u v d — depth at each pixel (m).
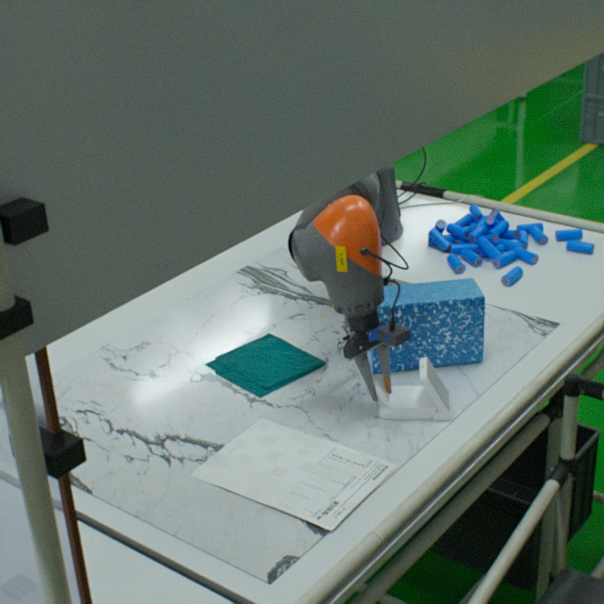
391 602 2.711
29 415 1.002
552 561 2.218
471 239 2.646
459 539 2.782
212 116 1.150
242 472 1.858
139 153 1.076
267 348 2.248
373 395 1.980
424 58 1.467
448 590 2.965
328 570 1.627
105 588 1.612
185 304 2.463
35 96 0.954
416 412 1.975
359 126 1.380
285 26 1.212
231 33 1.142
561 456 2.098
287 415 2.020
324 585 1.557
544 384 2.046
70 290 1.045
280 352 2.230
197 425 2.003
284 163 1.272
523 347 2.209
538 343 2.224
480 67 1.601
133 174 1.076
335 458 1.880
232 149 1.190
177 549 1.688
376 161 1.433
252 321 2.371
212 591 1.597
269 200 1.266
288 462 1.877
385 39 1.380
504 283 2.474
